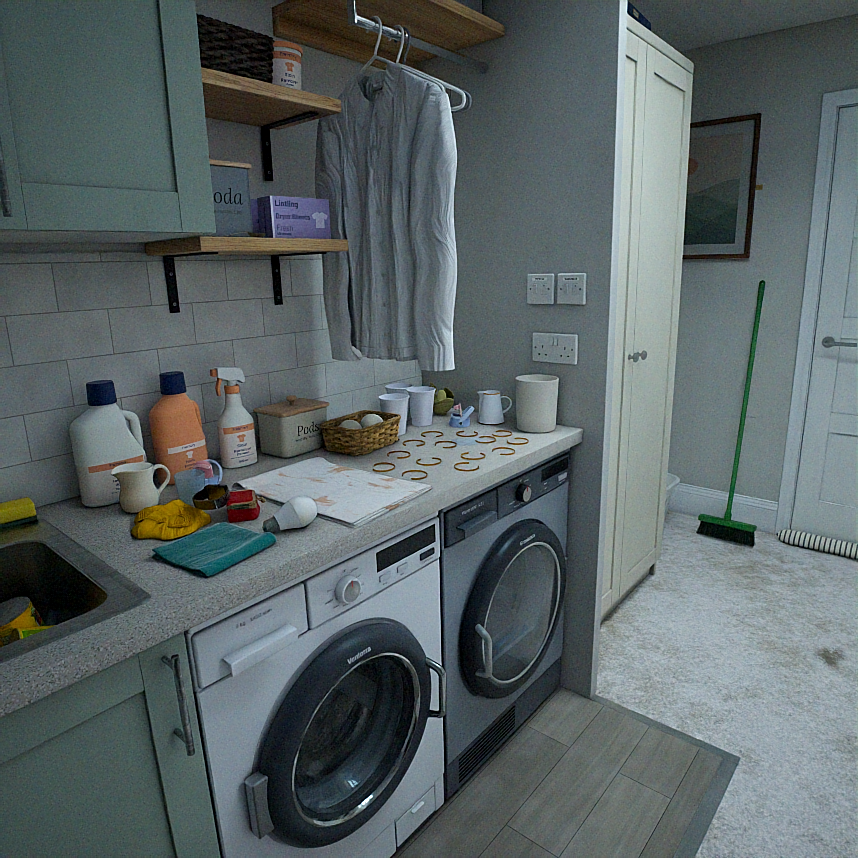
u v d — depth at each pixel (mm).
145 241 1307
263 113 1413
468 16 1554
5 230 913
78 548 1057
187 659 908
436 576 1387
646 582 2680
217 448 1575
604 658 2165
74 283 1259
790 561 2821
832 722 1810
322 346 1792
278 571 993
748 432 3116
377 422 1657
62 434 1283
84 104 959
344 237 1595
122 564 1004
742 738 1767
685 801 1558
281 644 1026
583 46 1548
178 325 1448
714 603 2493
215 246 1236
